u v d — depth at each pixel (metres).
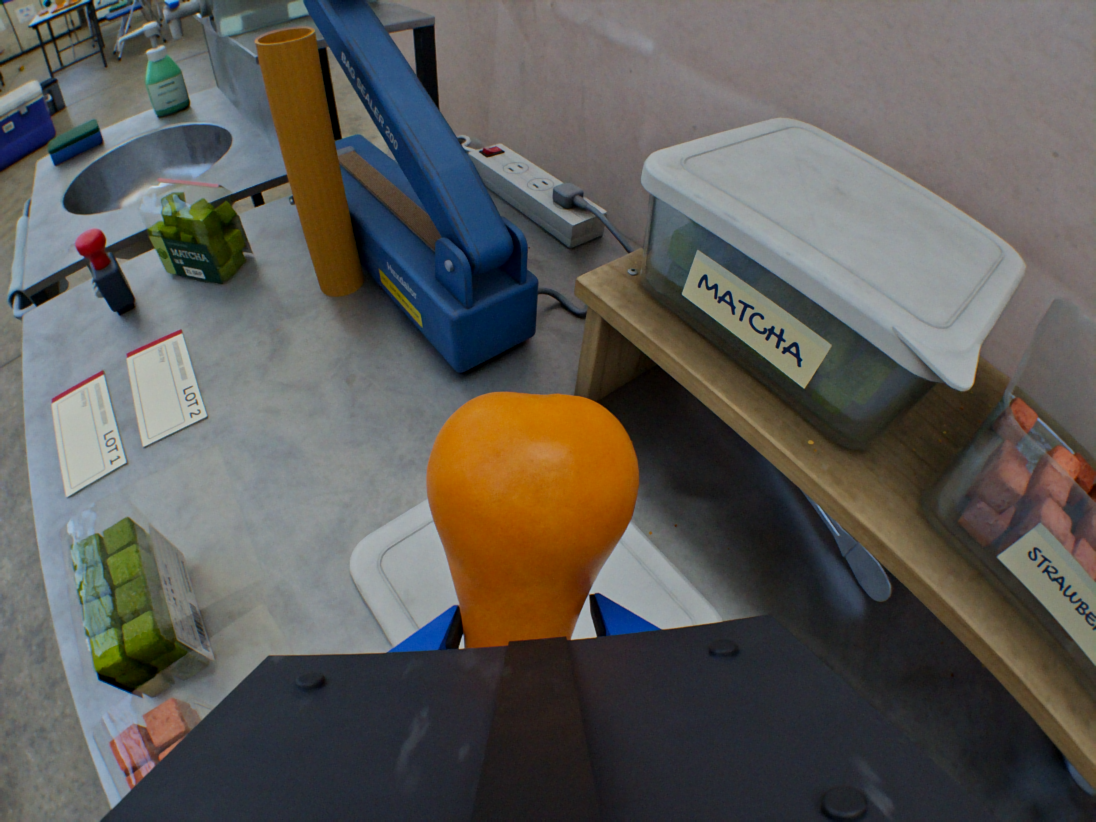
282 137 0.365
